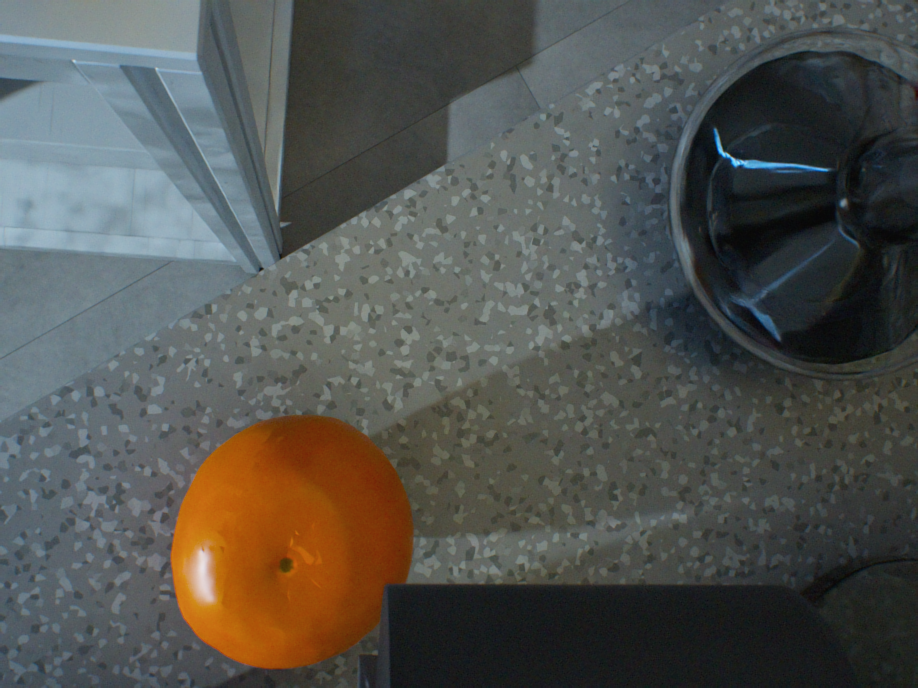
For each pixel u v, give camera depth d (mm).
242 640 230
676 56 300
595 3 1246
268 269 282
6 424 271
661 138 299
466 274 289
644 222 297
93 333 1152
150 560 275
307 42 1197
